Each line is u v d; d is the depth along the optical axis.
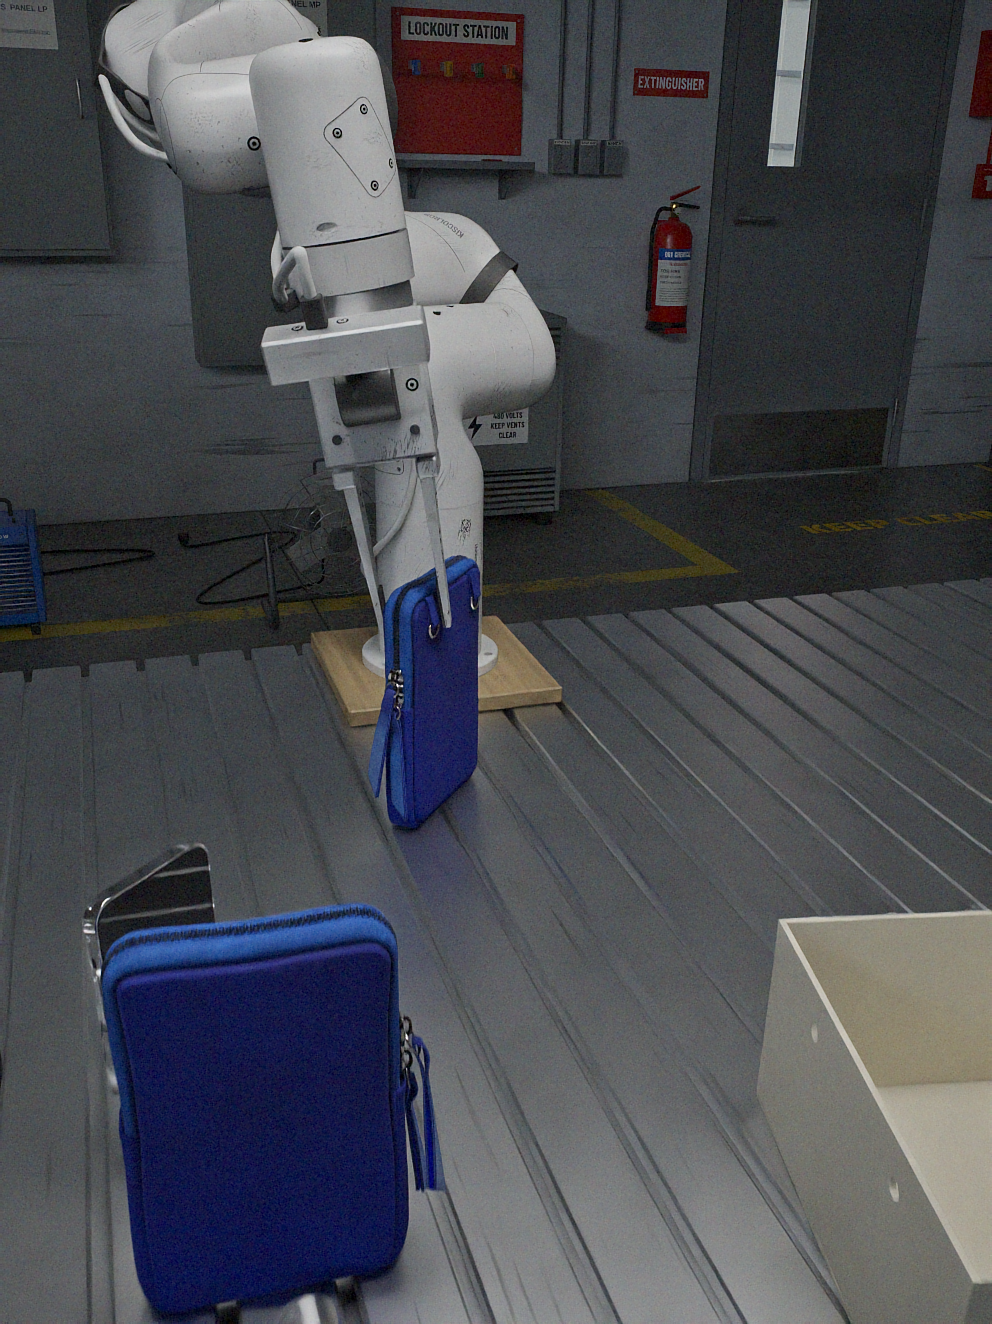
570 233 4.447
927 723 1.056
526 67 4.181
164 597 3.573
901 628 1.272
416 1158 0.522
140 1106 0.455
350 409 0.726
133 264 4.012
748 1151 0.598
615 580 3.801
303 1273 0.508
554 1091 0.629
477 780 0.942
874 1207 0.478
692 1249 0.550
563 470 4.792
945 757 0.995
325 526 3.358
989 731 1.043
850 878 0.823
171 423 4.241
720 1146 0.596
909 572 3.936
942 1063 0.631
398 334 0.659
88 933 0.522
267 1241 0.494
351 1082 0.475
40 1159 0.580
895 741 1.036
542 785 0.937
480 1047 0.677
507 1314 0.507
